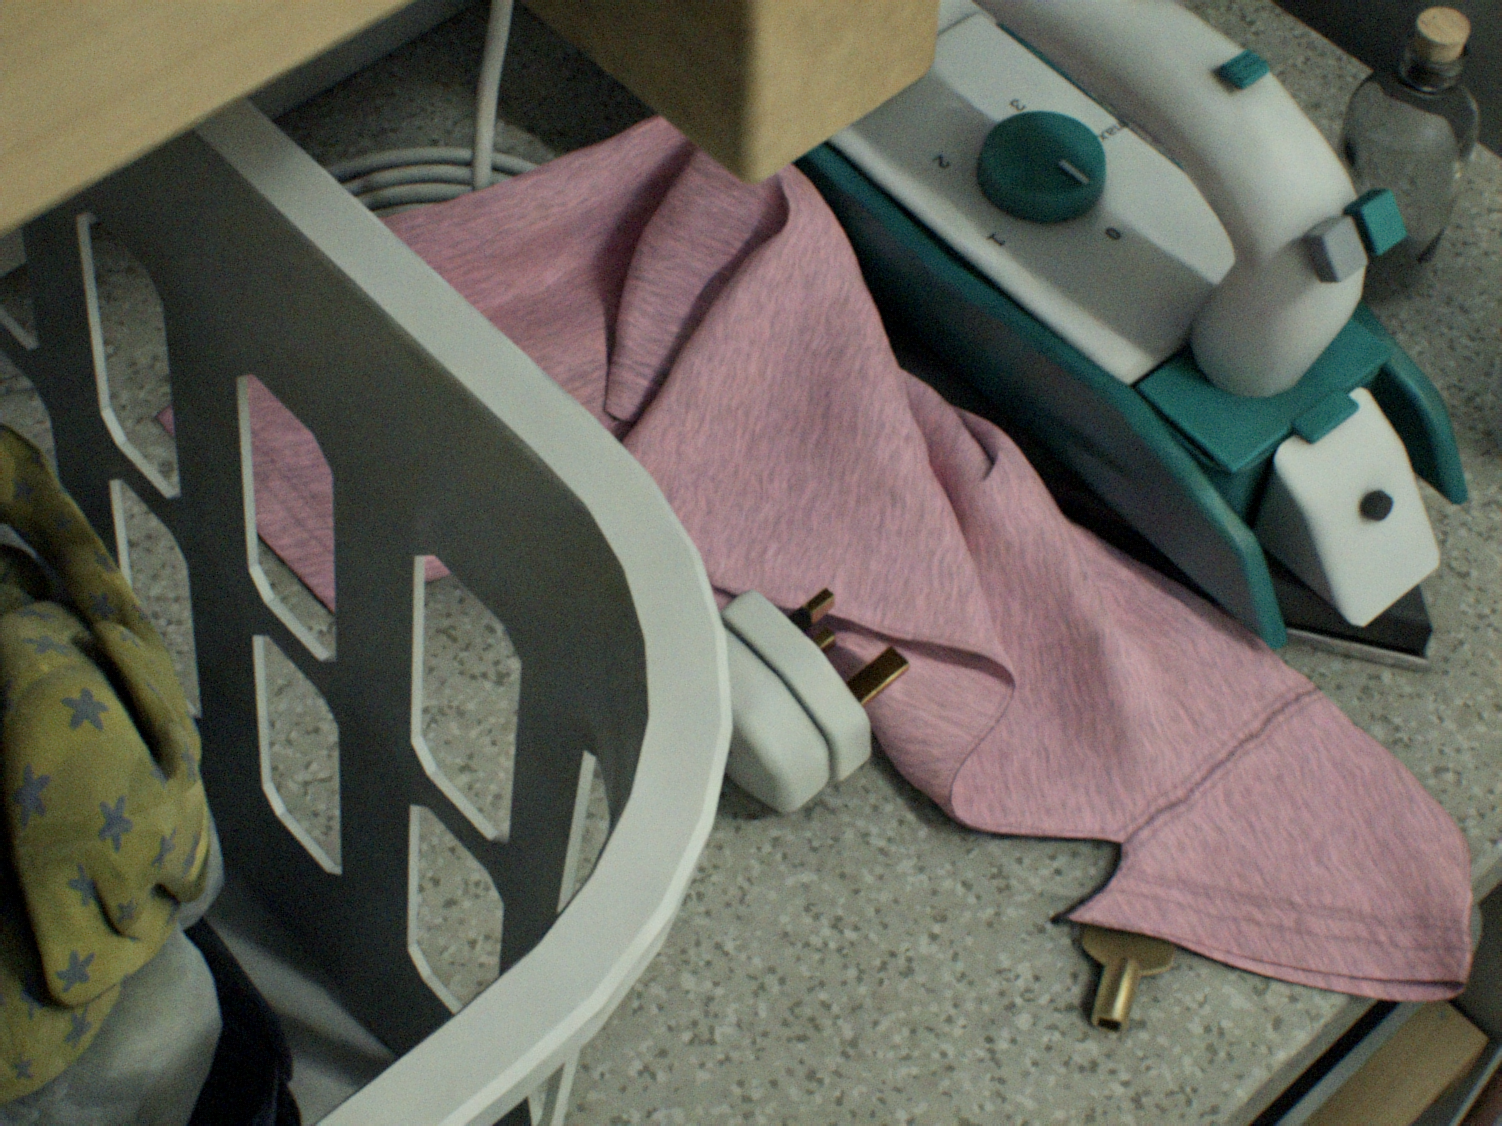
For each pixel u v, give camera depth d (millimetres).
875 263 720
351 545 491
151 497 568
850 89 179
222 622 572
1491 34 818
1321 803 652
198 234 476
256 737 592
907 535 677
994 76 730
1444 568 708
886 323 730
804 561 681
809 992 627
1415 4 841
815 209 708
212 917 632
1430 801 651
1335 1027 642
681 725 383
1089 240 692
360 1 136
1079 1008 626
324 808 657
